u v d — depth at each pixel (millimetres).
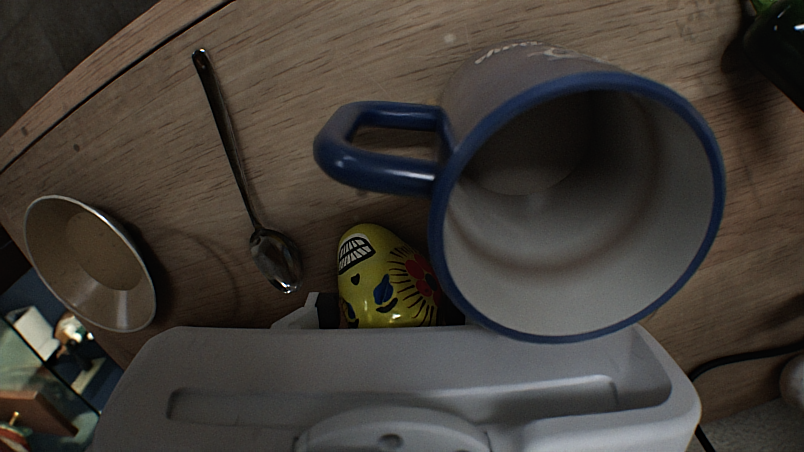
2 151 214
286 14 164
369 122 152
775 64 124
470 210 162
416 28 164
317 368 132
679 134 94
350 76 177
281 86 181
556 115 170
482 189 189
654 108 98
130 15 988
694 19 146
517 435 94
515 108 83
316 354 139
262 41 171
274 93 183
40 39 1027
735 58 151
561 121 171
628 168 140
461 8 158
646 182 127
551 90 81
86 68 183
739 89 158
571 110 168
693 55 154
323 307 188
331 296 197
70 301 245
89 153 207
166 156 204
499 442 98
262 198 212
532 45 131
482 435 99
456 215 144
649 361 118
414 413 95
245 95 184
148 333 284
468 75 135
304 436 99
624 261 127
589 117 169
